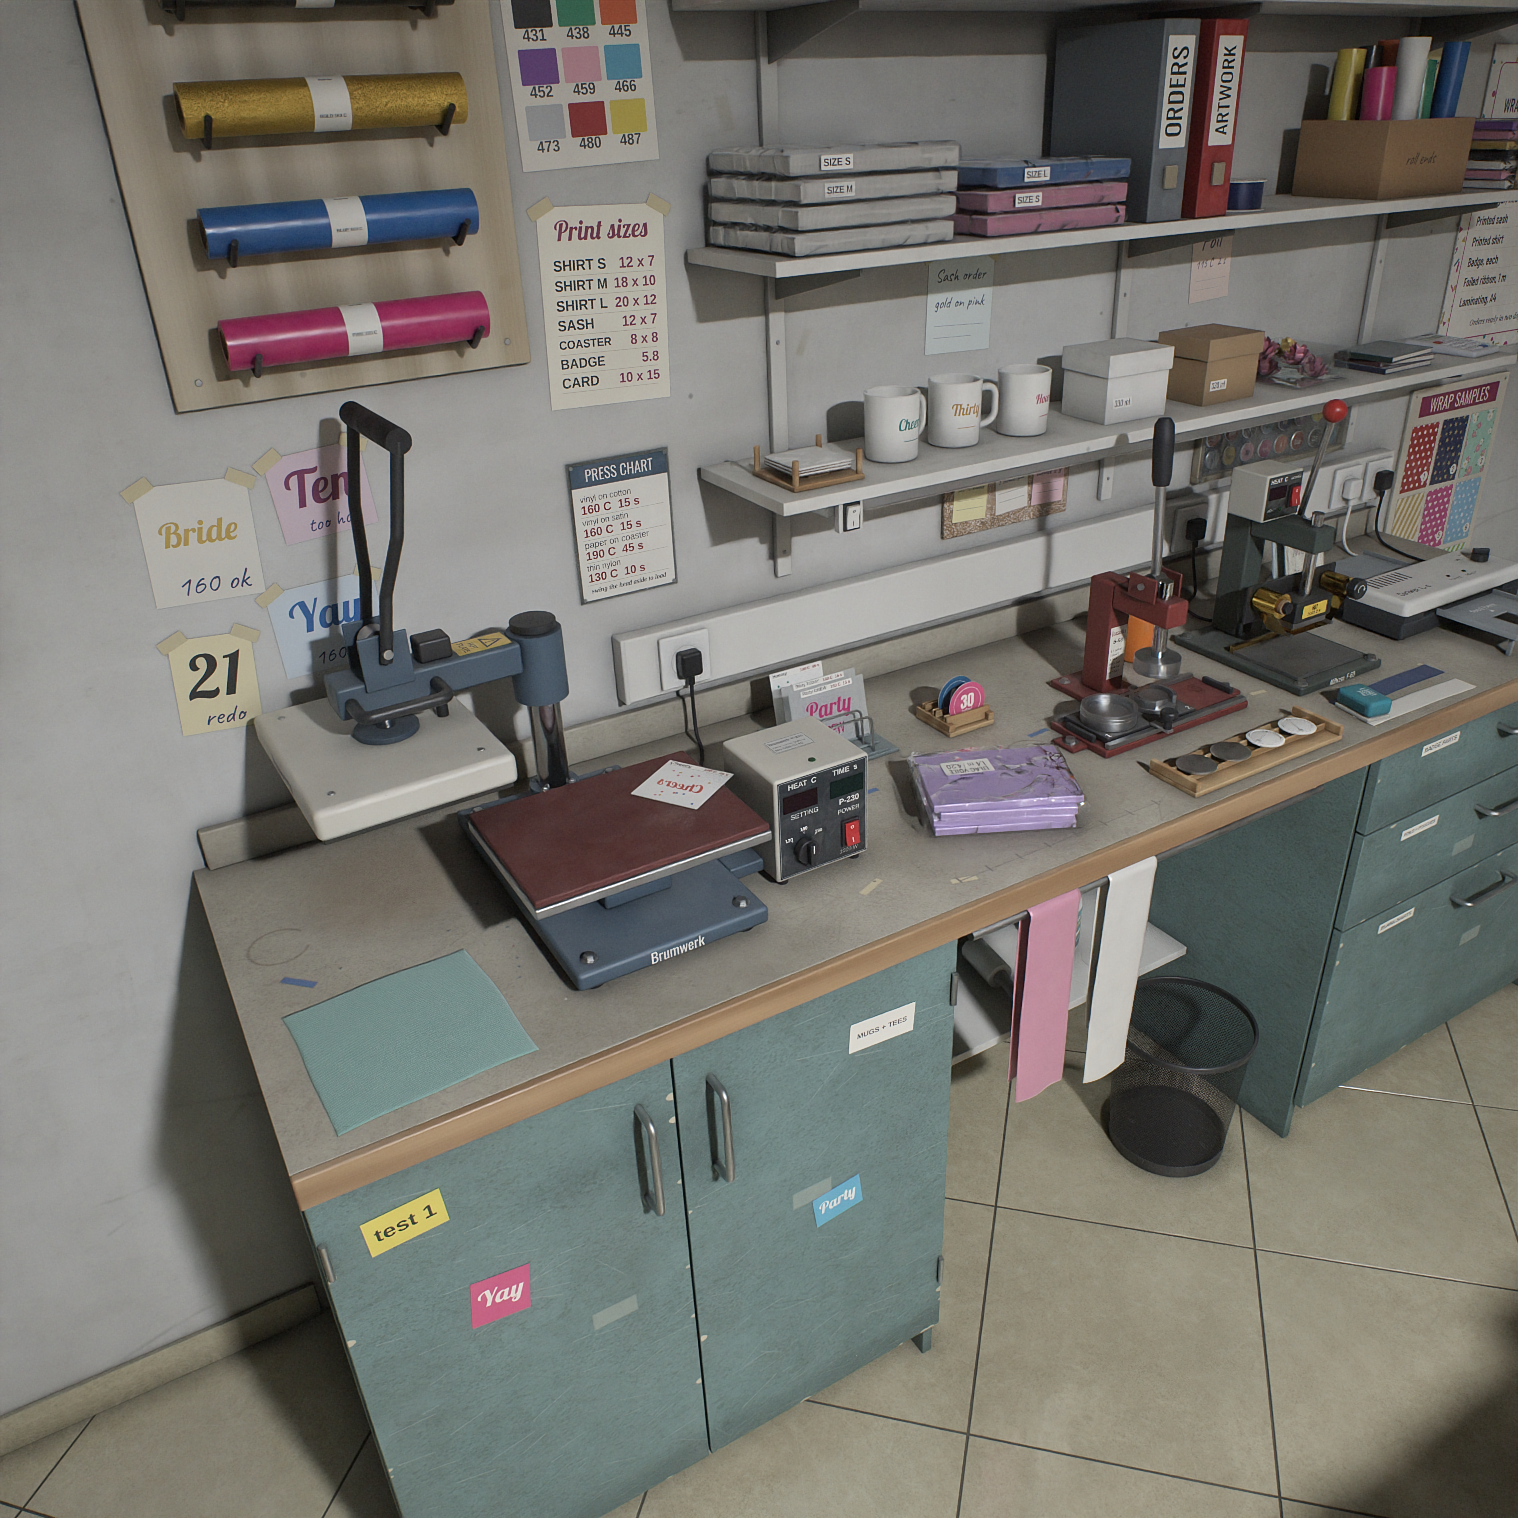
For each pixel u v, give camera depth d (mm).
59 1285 1801
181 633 1528
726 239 1625
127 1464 1840
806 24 1517
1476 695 1978
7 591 1412
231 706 1597
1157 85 1670
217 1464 1837
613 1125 1376
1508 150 2150
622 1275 1484
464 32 1411
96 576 1454
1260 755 1812
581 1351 1502
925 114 1772
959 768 1722
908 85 1740
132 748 1554
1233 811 1728
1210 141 1751
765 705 2026
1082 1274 2087
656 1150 1367
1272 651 2108
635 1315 1527
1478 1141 2309
